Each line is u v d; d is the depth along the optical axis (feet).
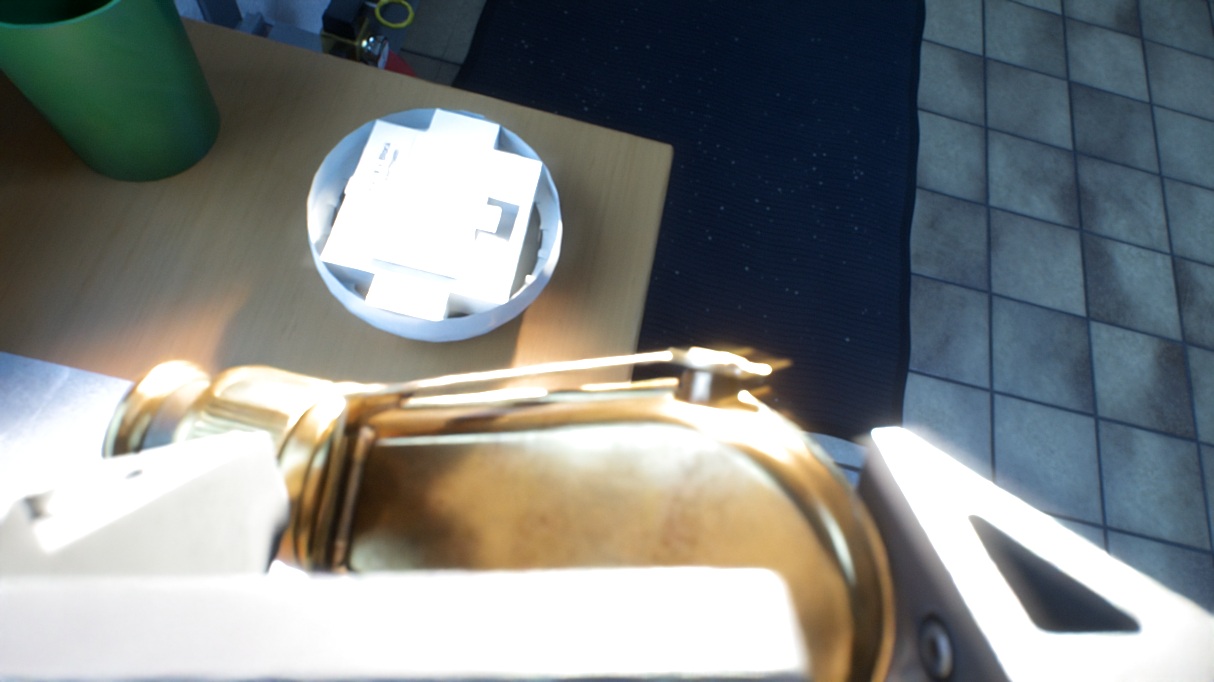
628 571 0.318
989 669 0.244
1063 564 0.273
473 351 1.101
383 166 1.040
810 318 4.346
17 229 1.060
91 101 0.947
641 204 1.246
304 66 1.241
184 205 1.114
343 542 0.372
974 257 4.733
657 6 5.077
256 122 1.187
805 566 0.291
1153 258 4.972
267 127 1.186
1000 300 4.639
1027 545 0.281
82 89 0.926
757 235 4.504
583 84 4.726
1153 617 0.253
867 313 4.422
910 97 5.142
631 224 1.228
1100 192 5.120
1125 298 4.805
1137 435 4.428
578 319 1.147
